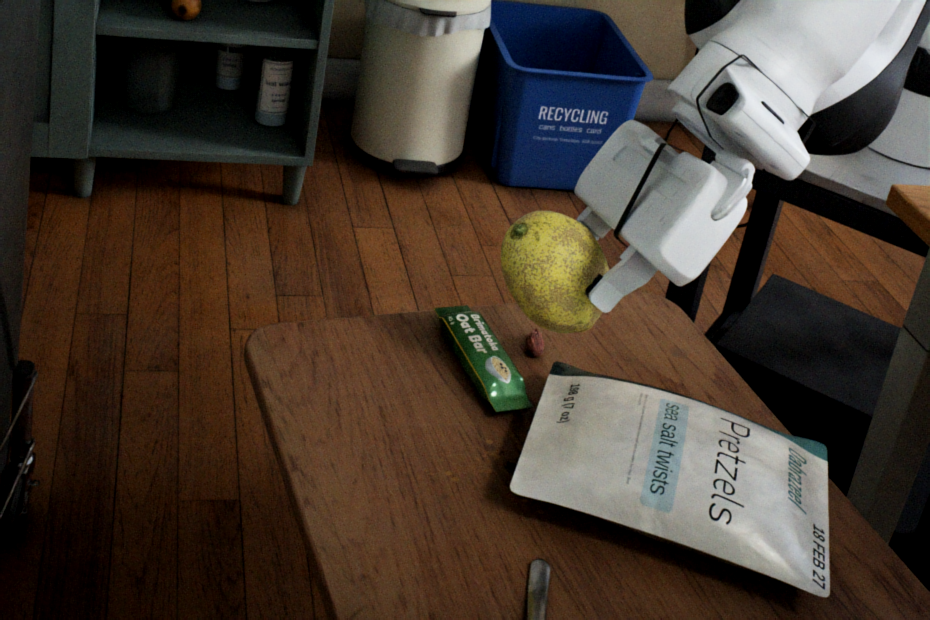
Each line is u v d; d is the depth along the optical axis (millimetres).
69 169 2374
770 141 771
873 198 1356
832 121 914
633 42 2963
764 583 746
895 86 920
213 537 1564
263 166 2508
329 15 2218
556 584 719
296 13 2351
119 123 2335
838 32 818
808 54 820
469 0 2467
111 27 2149
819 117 916
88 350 1873
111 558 1507
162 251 2158
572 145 2563
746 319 1656
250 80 2613
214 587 1490
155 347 1905
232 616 1455
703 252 759
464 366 890
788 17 822
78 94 2162
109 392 1791
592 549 750
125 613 1435
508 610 696
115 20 2179
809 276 2435
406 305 2120
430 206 2461
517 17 2842
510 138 2540
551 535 756
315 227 2315
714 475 765
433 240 2338
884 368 1597
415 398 859
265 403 831
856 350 1626
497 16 2833
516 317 973
